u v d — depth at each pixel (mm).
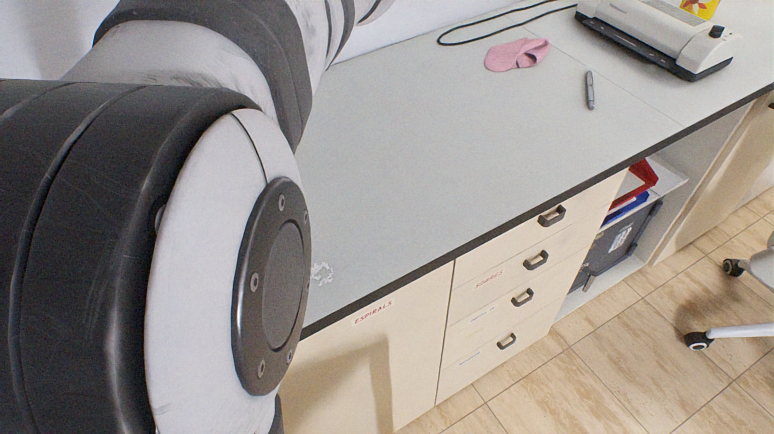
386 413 1220
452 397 1506
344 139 960
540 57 1114
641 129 953
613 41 1175
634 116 981
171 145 66
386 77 1100
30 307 57
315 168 906
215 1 107
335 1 154
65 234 58
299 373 821
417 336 989
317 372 855
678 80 1060
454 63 1130
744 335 1499
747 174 1563
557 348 1603
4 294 58
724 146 1298
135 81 88
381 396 1115
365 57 1159
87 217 59
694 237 1768
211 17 103
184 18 103
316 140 960
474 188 860
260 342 79
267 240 79
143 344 62
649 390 1501
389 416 1250
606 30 1153
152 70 91
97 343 56
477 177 878
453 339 1116
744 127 1239
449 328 1055
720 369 1538
